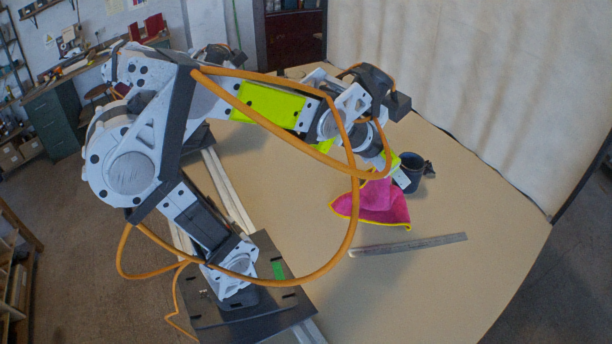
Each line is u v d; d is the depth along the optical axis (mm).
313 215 678
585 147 453
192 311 431
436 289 512
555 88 492
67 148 2046
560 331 854
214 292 403
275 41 2702
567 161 526
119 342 954
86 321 990
